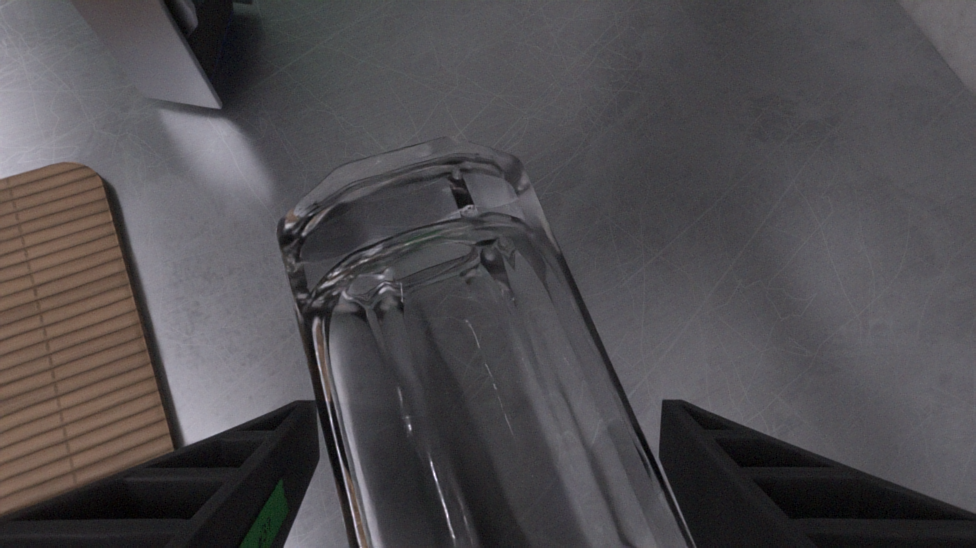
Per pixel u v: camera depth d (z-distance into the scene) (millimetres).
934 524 75
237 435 103
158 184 176
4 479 147
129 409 153
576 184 185
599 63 199
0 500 145
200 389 159
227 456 103
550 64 197
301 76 190
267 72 189
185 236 172
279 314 167
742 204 186
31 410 152
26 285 161
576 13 204
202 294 167
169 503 89
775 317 176
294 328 166
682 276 178
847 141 196
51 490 147
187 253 170
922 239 187
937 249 186
